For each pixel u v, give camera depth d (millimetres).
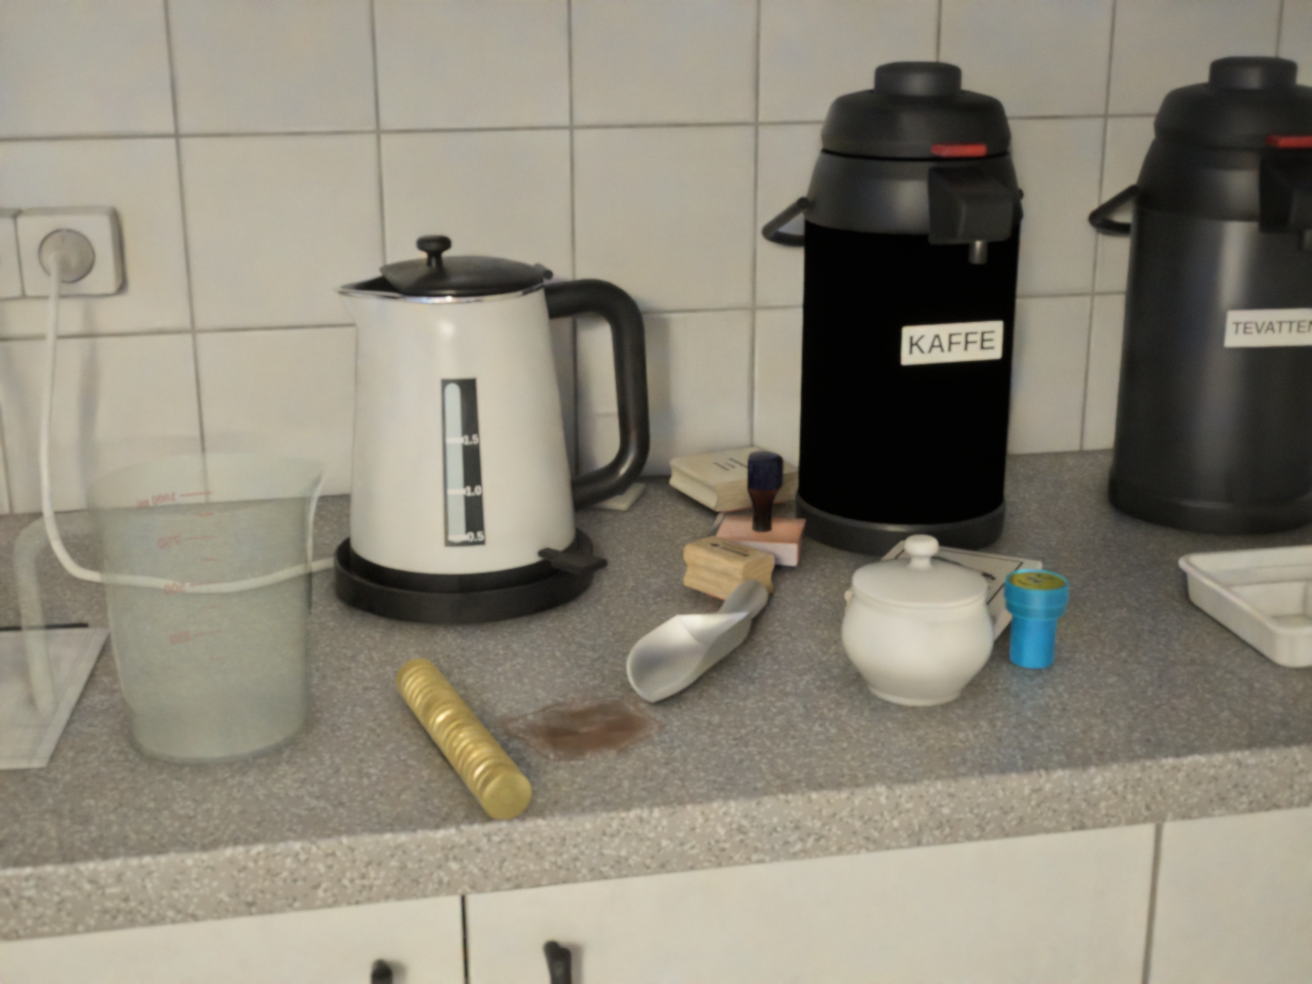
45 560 1245
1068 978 1014
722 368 1426
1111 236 1458
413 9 1294
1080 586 1189
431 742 956
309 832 859
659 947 953
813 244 1227
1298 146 1197
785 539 1218
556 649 1083
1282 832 1013
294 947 910
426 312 1090
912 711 994
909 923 981
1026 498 1380
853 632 999
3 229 1240
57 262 1206
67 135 1273
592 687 1027
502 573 1129
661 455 1438
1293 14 1431
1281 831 1013
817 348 1240
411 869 865
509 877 877
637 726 973
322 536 1295
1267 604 1121
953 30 1379
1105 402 1503
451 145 1329
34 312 1306
